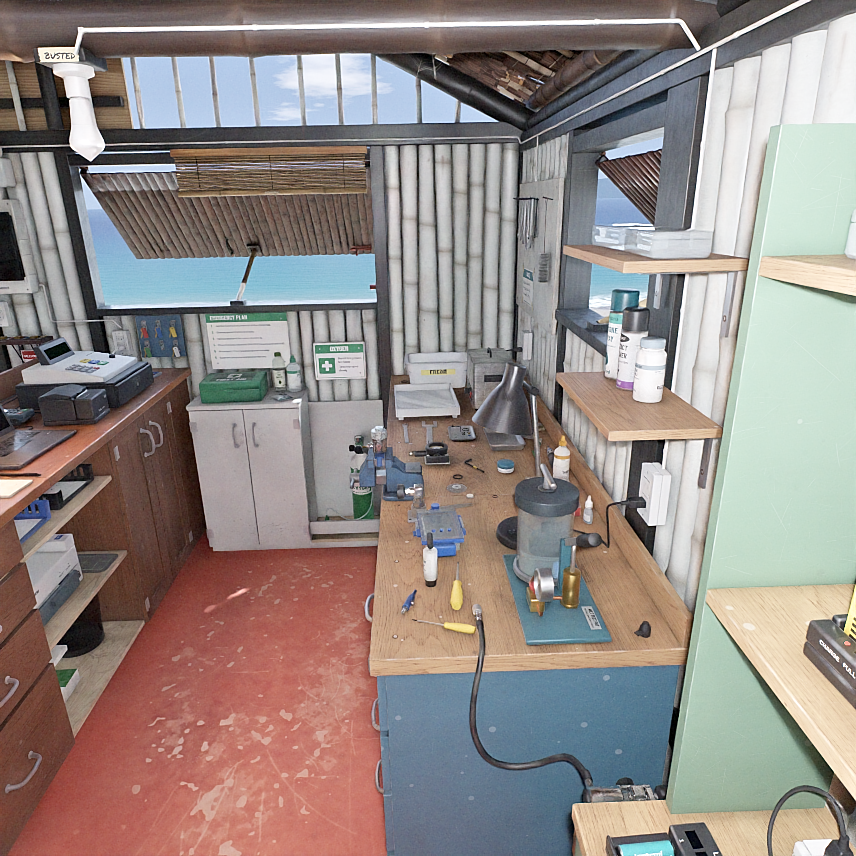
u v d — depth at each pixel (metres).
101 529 2.448
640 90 1.405
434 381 2.898
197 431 2.972
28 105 2.789
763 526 0.665
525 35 1.107
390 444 2.256
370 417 3.255
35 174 2.849
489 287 3.072
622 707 1.265
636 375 1.185
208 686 2.338
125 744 2.093
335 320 3.109
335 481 3.375
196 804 1.878
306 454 3.136
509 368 1.431
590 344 1.754
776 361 0.603
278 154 2.772
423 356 3.042
